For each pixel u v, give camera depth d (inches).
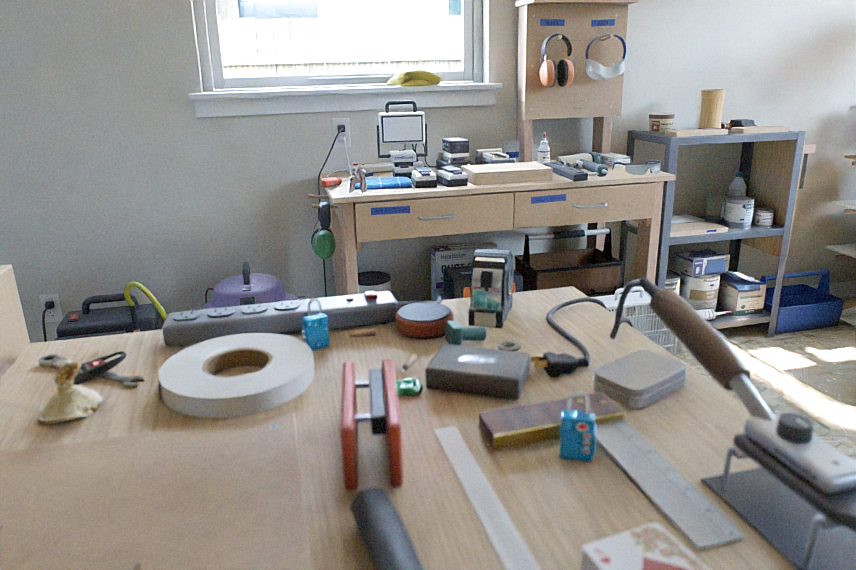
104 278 97.49
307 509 19.78
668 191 100.22
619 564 16.38
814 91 116.25
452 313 32.90
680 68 108.86
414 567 15.91
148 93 91.29
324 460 22.26
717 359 20.96
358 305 33.31
